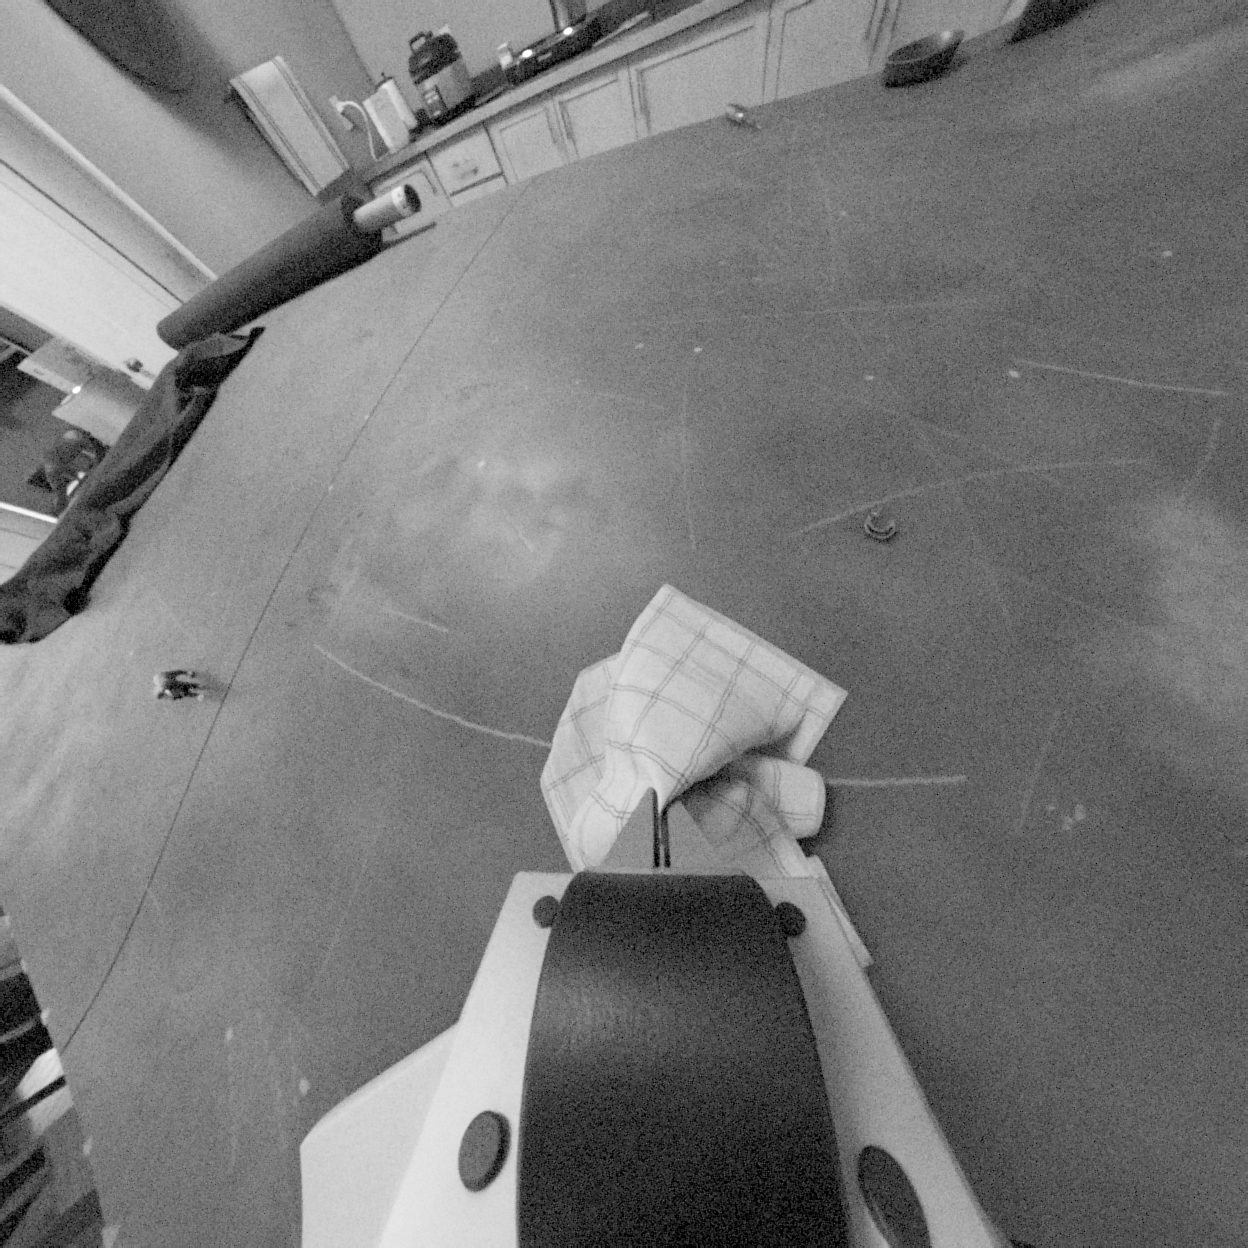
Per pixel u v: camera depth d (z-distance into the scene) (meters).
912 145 0.372
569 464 0.309
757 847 0.158
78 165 1.373
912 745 0.170
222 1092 0.193
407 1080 0.152
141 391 1.674
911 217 0.318
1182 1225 0.100
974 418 0.222
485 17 1.334
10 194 1.242
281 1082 0.186
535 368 0.383
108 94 0.936
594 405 0.330
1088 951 0.123
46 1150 0.844
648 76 1.183
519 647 0.255
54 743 0.428
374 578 0.329
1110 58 0.332
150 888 0.274
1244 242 0.213
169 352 1.627
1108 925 0.124
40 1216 0.976
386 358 0.520
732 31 1.045
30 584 0.573
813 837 0.168
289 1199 0.163
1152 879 0.125
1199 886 0.120
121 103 0.946
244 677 0.336
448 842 0.217
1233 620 0.145
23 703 0.516
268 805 0.268
